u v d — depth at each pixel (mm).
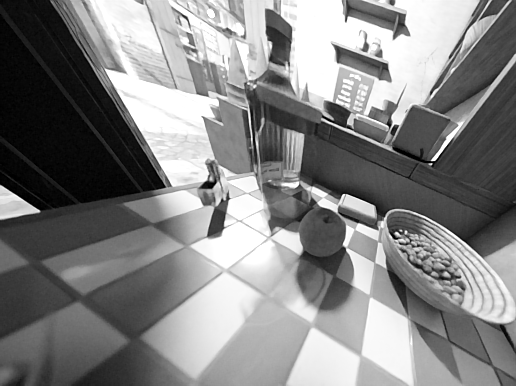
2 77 230
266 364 84
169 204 148
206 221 148
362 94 1504
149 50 2991
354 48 1351
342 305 127
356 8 1199
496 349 145
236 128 1080
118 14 2557
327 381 87
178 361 75
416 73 1289
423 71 1266
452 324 151
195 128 1967
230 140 1170
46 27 231
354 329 115
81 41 265
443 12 1070
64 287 82
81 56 259
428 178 251
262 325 97
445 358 122
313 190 293
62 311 75
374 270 175
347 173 304
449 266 189
